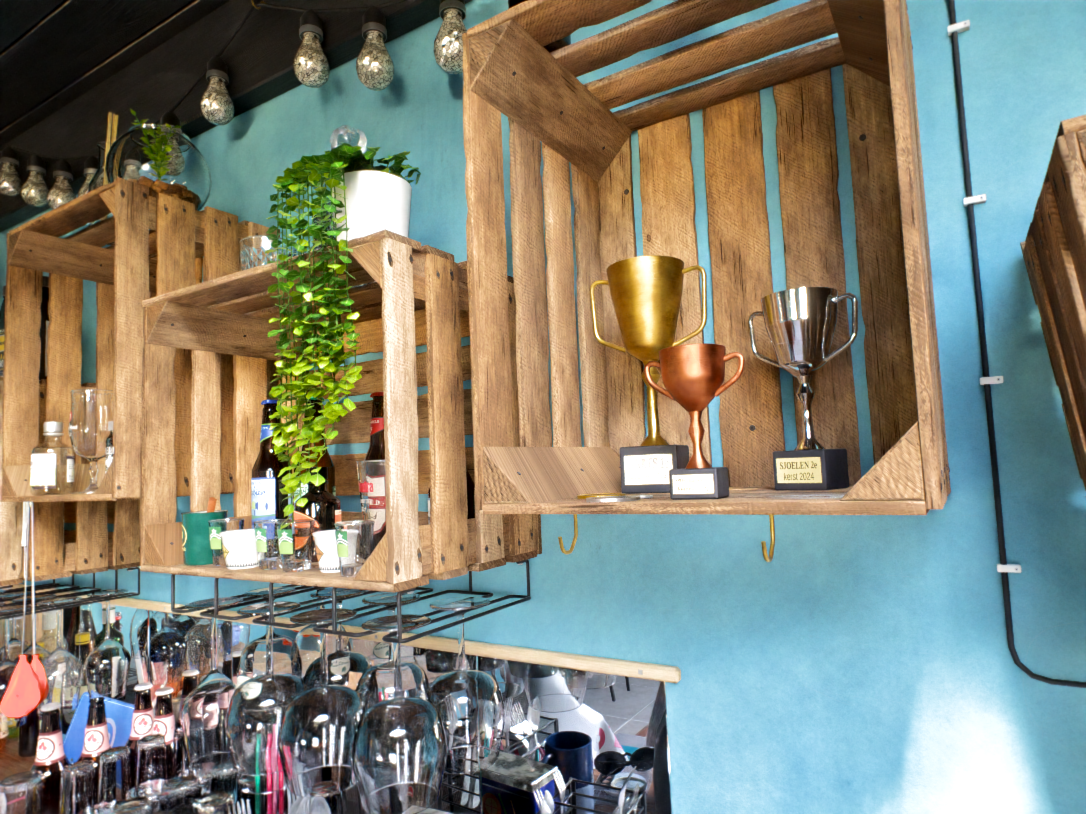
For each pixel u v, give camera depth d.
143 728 1.380
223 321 1.072
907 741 0.729
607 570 0.924
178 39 1.457
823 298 0.677
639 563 0.900
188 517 0.950
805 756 0.782
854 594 0.763
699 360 0.596
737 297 0.839
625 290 0.764
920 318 0.477
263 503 1.045
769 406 0.813
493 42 0.690
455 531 0.819
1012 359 0.696
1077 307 0.486
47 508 1.347
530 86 0.754
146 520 0.990
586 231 0.908
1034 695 0.674
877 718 0.745
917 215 0.487
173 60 1.464
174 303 0.995
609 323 0.930
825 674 0.775
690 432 0.616
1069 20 0.684
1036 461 0.681
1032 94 0.697
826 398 0.780
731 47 0.743
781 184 0.818
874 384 0.754
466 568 0.836
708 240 0.871
